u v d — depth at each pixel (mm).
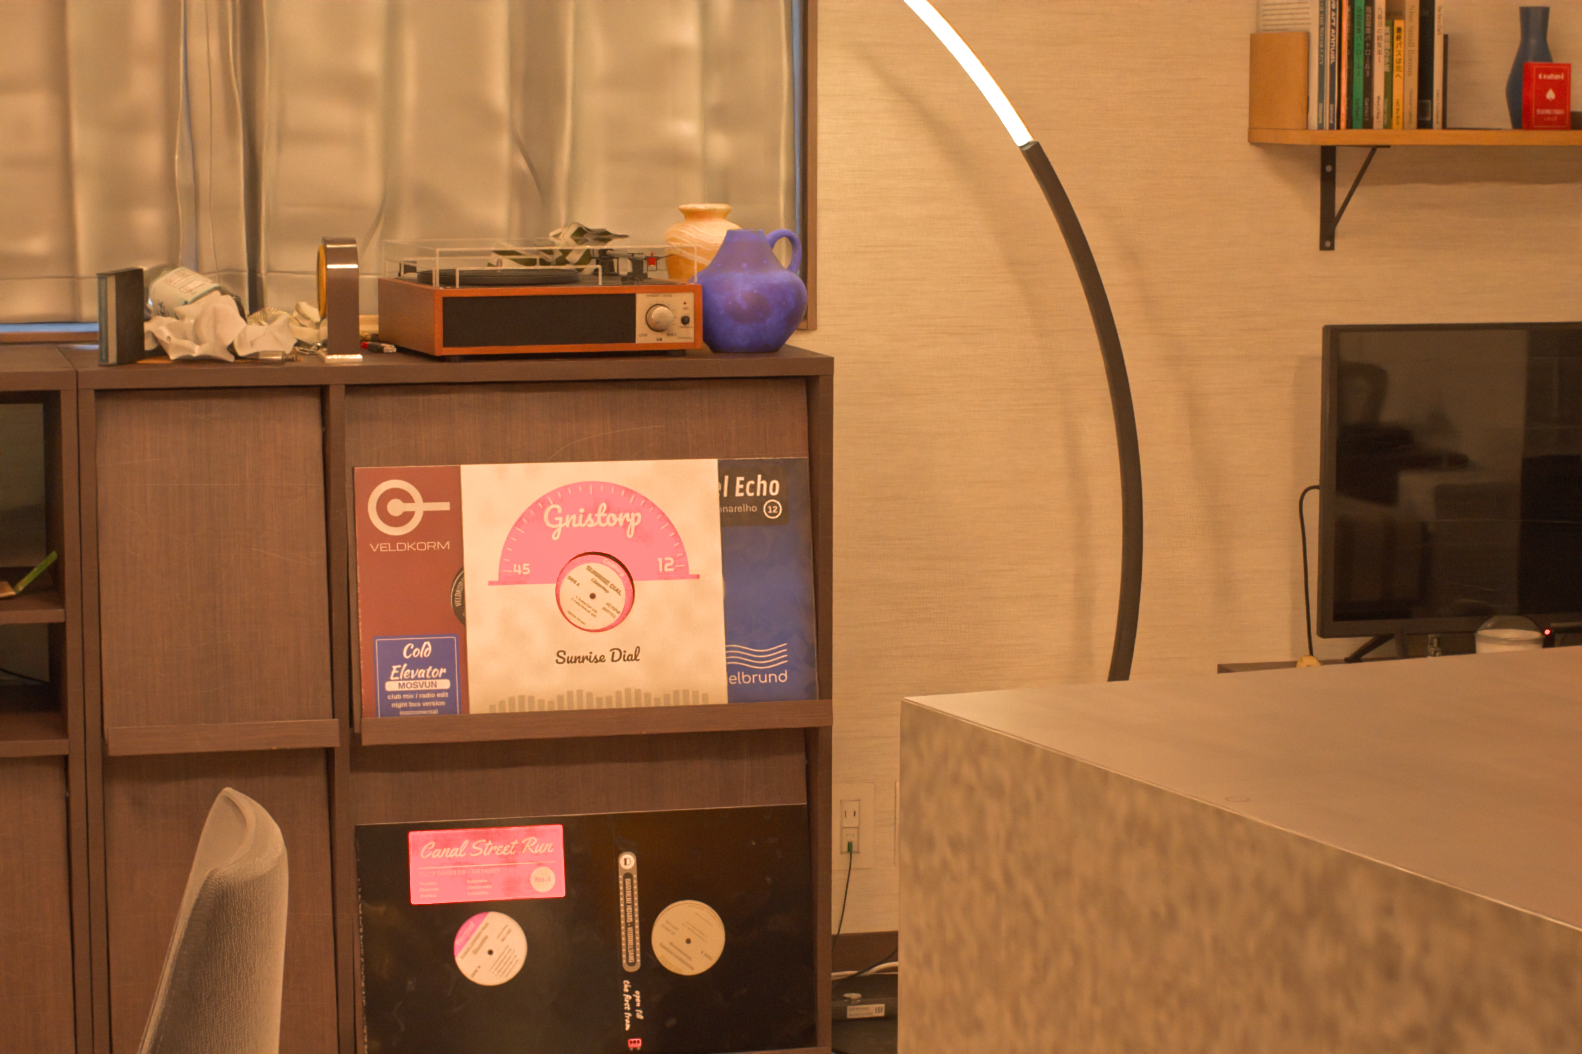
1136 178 5002
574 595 4382
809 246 4888
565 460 4401
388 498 4337
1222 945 1658
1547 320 5179
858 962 5025
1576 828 1602
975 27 4920
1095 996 1768
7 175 4630
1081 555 5045
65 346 4592
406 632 4333
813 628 4459
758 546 4449
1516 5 5111
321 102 4721
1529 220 5154
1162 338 5038
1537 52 5035
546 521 4378
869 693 4993
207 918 1645
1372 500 4941
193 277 4530
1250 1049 1640
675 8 4785
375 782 4397
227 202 4665
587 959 4439
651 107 4807
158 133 4699
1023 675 5045
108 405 4272
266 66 4652
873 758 5005
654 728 4345
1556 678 2011
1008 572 5022
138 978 4315
